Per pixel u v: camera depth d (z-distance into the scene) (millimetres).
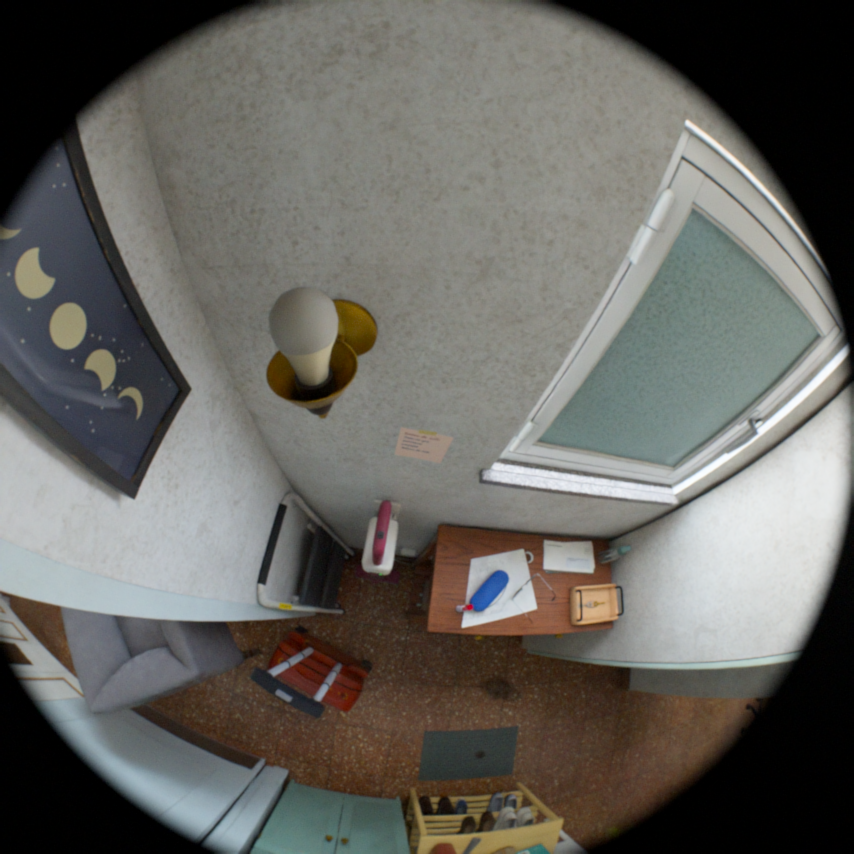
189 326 348
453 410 489
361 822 623
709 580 489
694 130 99
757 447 400
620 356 384
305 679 953
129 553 272
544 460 634
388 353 406
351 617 1476
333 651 1213
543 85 119
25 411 116
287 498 846
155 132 146
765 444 384
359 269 303
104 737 464
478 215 235
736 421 402
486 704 1233
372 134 180
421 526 1065
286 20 81
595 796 773
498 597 841
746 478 445
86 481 208
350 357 298
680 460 568
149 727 742
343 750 1041
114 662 683
